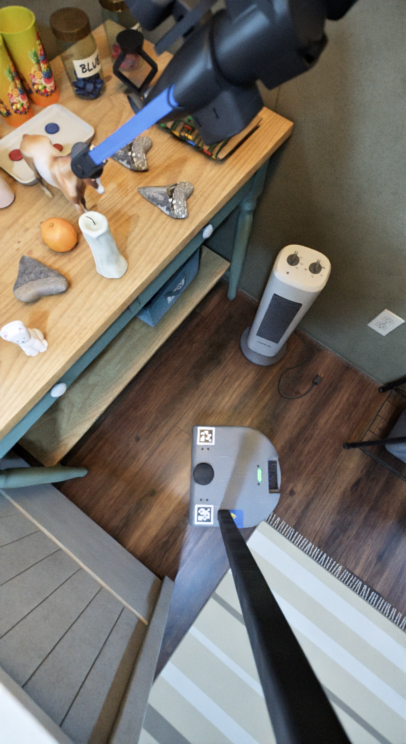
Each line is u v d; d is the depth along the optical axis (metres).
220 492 1.046
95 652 0.597
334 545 1.158
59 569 0.745
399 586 1.127
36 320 0.551
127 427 1.254
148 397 1.289
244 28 0.203
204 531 1.159
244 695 1.024
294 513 1.184
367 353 1.218
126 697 0.538
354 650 1.066
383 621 1.091
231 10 0.202
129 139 0.302
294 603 1.099
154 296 1.098
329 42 0.558
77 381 1.077
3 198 0.594
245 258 1.223
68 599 0.675
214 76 0.235
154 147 0.665
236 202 0.790
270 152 0.688
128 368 1.094
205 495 1.042
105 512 1.167
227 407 1.287
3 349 0.535
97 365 1.094
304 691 0.219
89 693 0.512
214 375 1.323
